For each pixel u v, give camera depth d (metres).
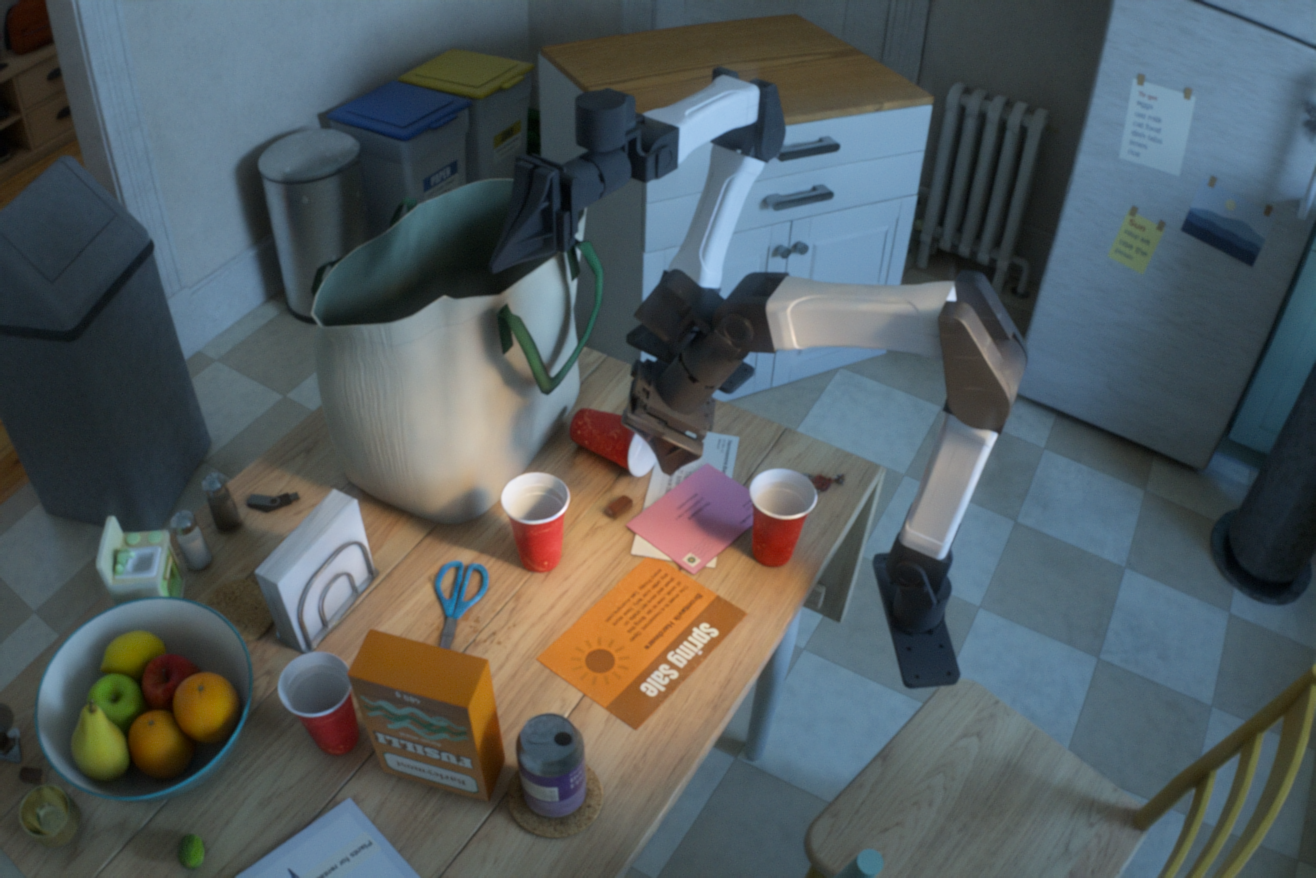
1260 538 2.089
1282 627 2.065
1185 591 2.159
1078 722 1.910
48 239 1.807
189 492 2.353
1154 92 1.929
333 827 0.973
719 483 1.353
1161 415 2.387
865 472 1.379
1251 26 1.708
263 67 2.583
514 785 1.020
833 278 2.505
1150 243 2.145
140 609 1.078
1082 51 2.567
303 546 1.096
